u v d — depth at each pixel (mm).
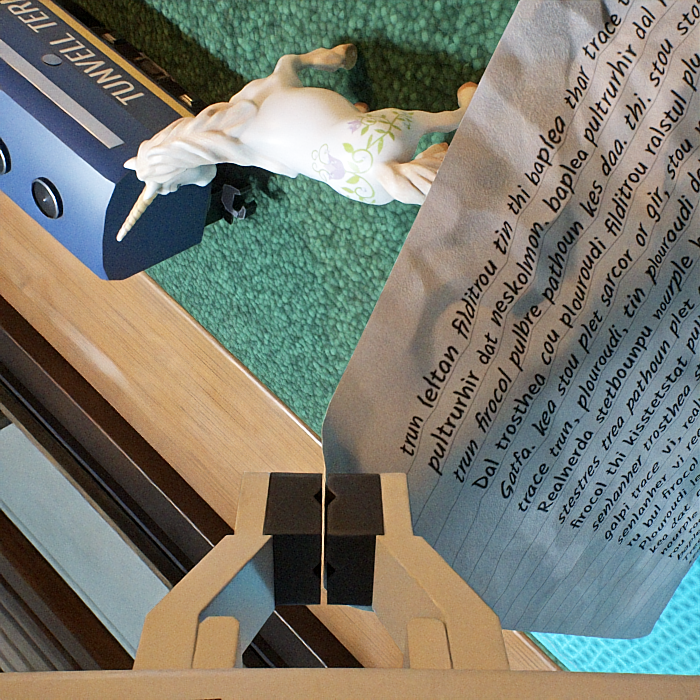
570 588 215
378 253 391
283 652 616
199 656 115
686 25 182
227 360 518
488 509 181
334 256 411
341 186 284
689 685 105
